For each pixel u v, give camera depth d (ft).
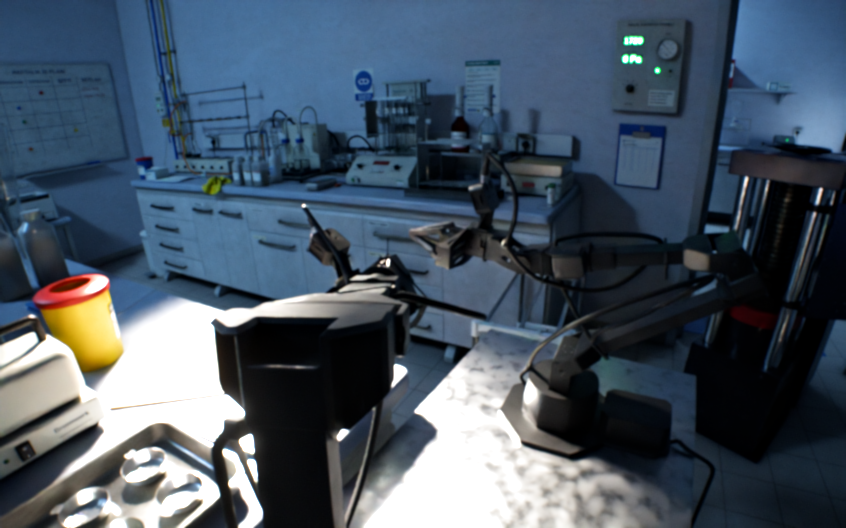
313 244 2.009
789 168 4.173
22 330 3.021
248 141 10.778
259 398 0.672
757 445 5.382
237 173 8.392
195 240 9.820
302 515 0.699
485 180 2.228
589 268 2.093
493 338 3.396
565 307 4.588
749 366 5.007
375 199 6.904
